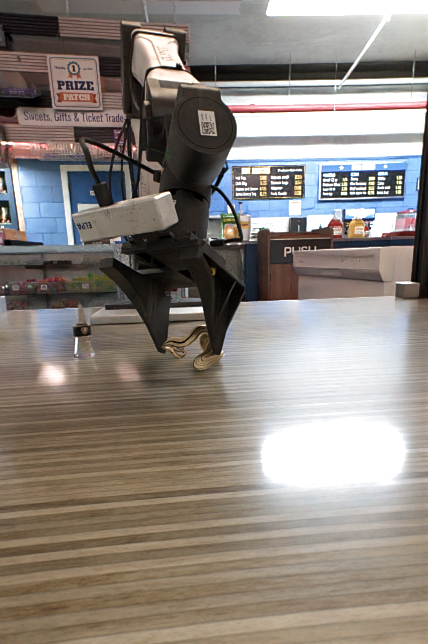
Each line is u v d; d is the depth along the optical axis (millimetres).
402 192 6540
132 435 244
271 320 652
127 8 4528
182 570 140
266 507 172
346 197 6508
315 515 166
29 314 800
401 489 183
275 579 135
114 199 5031
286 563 141
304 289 1889
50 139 3529
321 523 161
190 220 362
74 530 162
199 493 183
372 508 170
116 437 242
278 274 3130
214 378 353
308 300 912
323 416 265
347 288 1567
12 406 299
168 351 458
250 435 240
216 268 343
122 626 120
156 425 258
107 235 310
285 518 165
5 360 437
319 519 164
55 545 154
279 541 152
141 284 387
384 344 464
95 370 388
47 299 3380
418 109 6091
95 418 272
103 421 267
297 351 442
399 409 274
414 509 169
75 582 136
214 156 313
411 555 144
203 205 376
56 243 5102
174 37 512
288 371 368
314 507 171
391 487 185
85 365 407
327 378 345
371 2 4564
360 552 146
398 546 149
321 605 125
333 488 185
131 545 152
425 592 129
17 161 4886
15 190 4951
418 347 446
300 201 6525
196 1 4432
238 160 6339
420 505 172
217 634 116
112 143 3597
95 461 215
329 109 5970
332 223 4010
